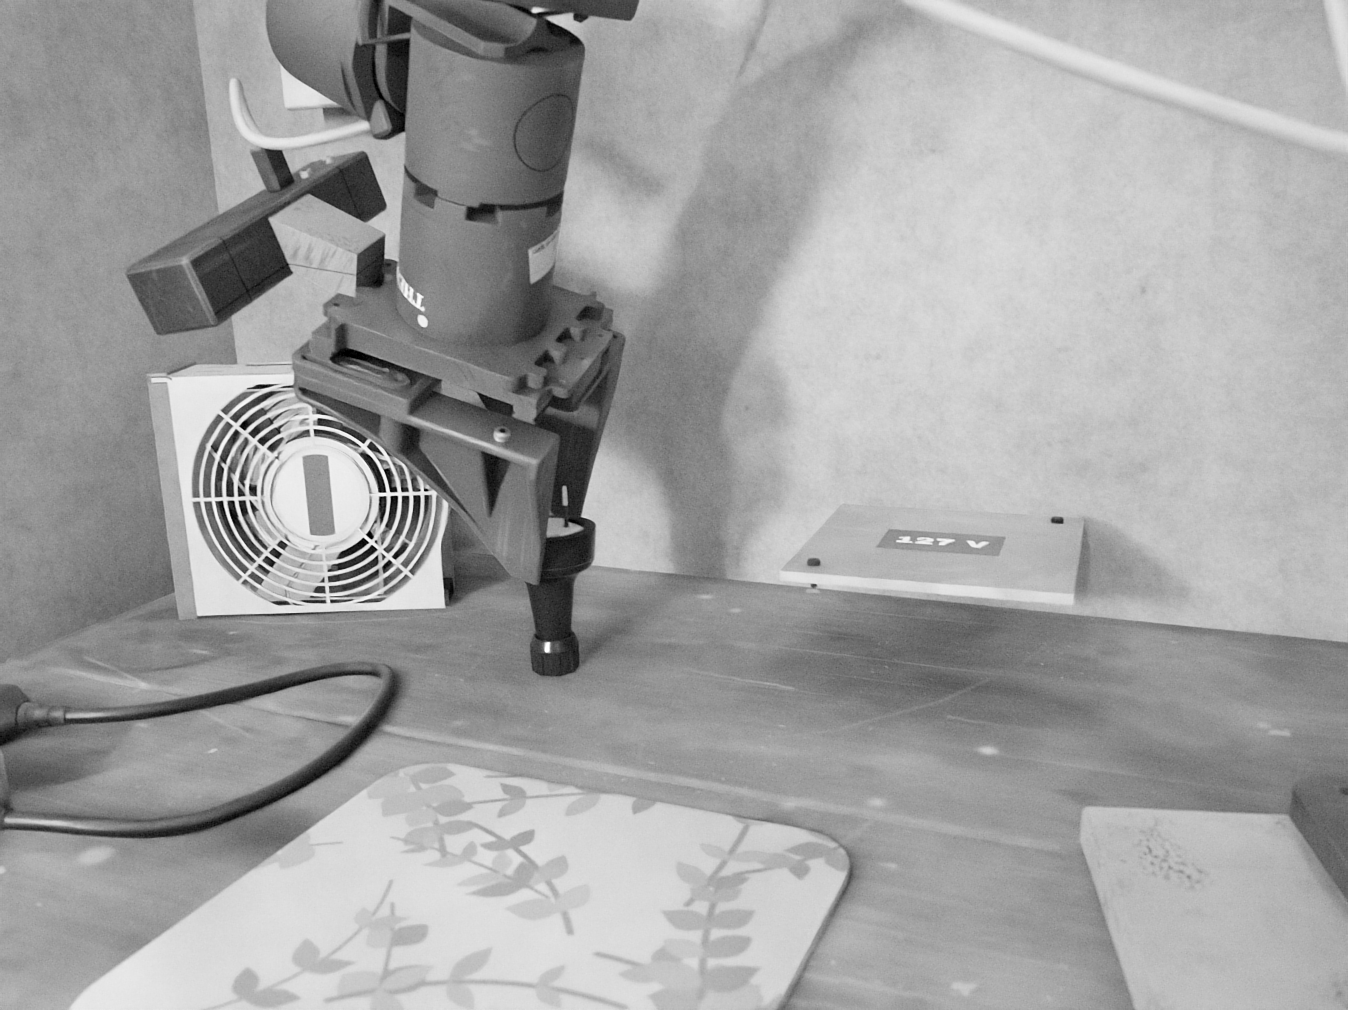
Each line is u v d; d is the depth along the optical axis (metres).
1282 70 0.483
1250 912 0.306
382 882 0.352
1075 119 0.518
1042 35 0.515
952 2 0.225
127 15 0.649
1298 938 0.295
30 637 0.623
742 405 0.614
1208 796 0.393
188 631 0.582
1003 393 0.560
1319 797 0.342
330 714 0.480
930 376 0.571
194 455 0.578
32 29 0.597
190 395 0.570
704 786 0.414
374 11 0.398
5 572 0.606
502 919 0.331
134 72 0.656
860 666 0.512
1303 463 0.515
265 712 0.484
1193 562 0.544
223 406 0.573
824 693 0.485
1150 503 0.545
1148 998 0.277
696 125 0.587
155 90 0.670
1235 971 0.283
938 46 0.533
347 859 0.365
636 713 0.472
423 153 0.393
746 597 0.605
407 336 0.428
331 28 0.405
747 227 0.590
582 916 0.332
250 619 0.596
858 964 0.313
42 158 0.608
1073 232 0.530
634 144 0.603
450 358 0.422
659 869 0.354
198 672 0.529
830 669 0.510
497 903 0.339
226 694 0.488
